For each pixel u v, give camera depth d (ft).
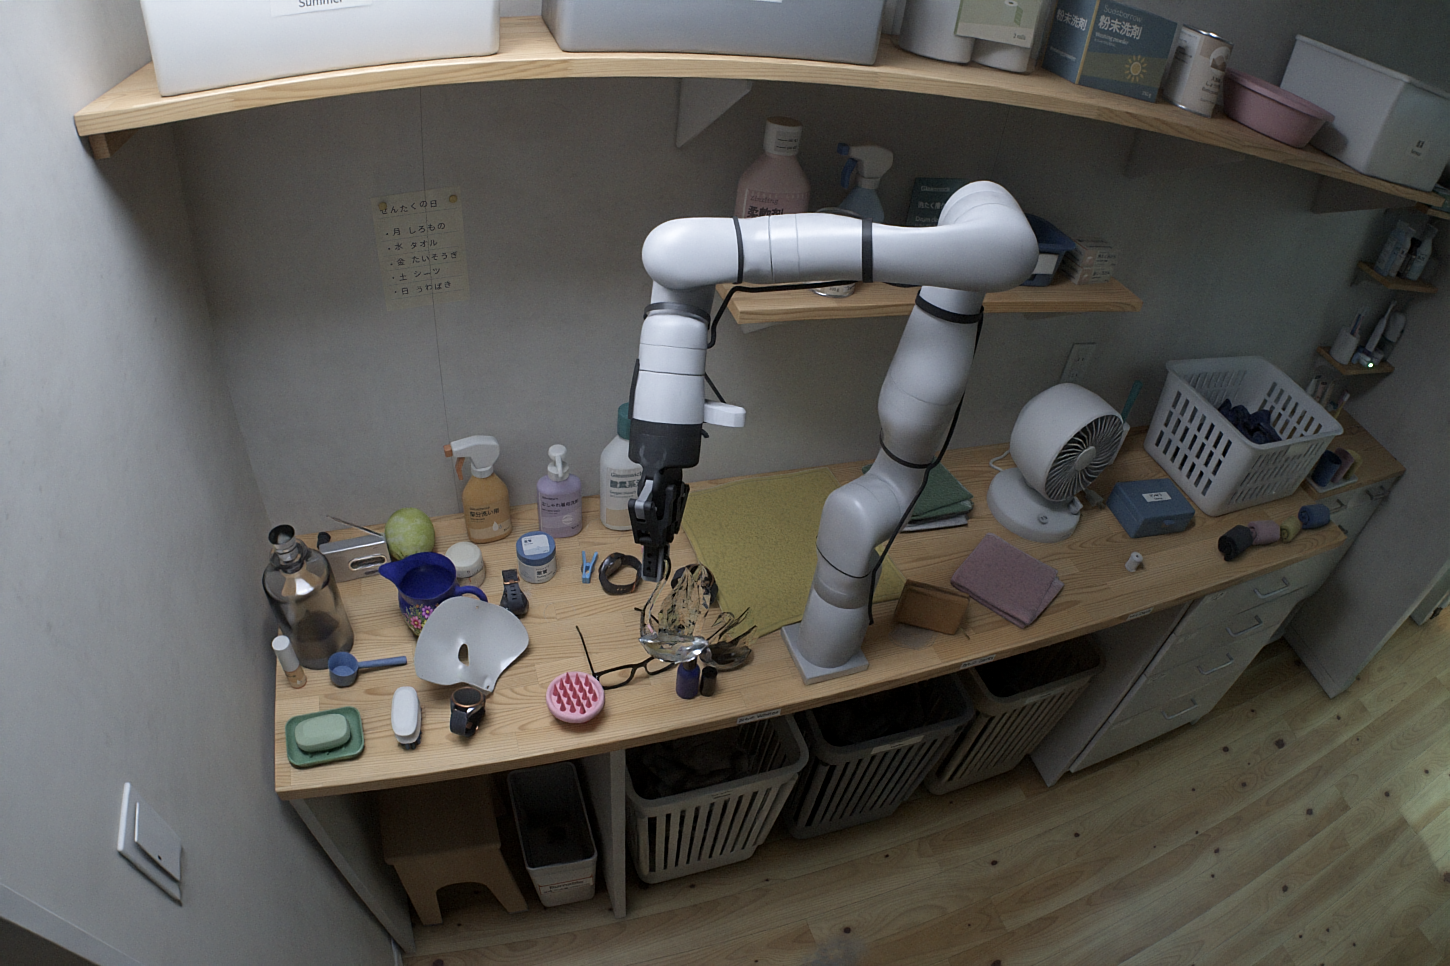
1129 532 5.240
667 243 2.496
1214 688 6.731
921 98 3.817
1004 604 4.546
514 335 4.003
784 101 3.621
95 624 1.840
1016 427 4.860
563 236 3.735
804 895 5.889
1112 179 4.539
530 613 4.155
